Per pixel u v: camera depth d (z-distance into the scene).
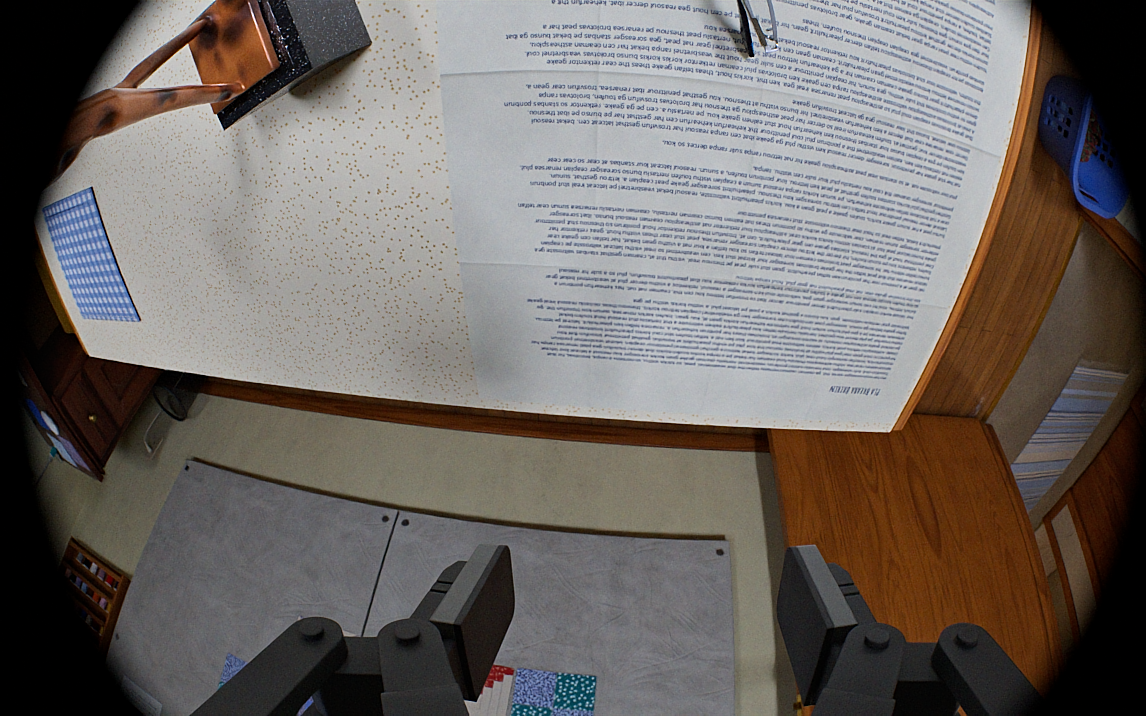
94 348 0.374
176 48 0.114
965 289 0.256
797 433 1.481
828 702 0.054
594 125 0.225
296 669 0.066
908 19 0.164
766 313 0.286
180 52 0.187
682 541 1.367
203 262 0.291
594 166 0.239
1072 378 1.369
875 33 0.174
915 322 0.277
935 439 1.469
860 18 0.171
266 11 0.134
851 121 0.206
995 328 1.293
